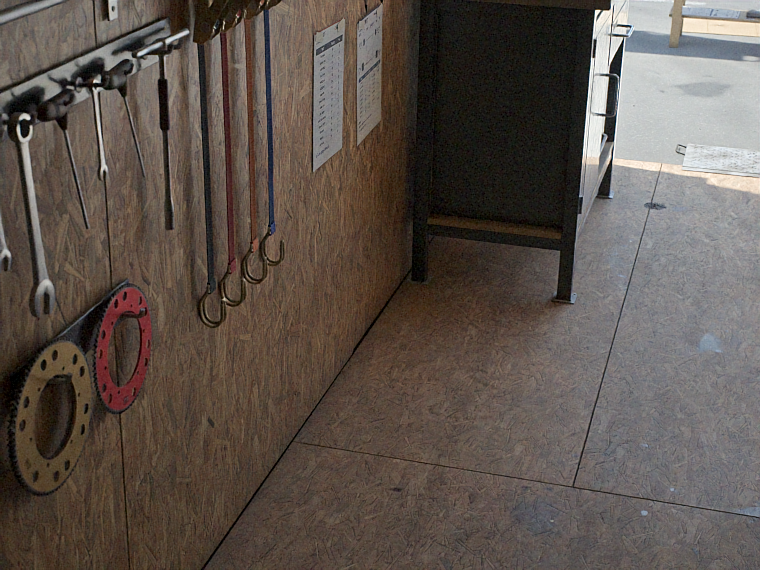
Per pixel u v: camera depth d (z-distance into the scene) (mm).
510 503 2684
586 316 3557
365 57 3076
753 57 6498
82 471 1915
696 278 3824
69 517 1892
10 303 1655
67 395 1839
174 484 2267
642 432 2971
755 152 4990
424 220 3670
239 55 2306
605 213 4327
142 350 2005
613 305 3629
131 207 1962
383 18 3209
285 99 2571
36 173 1678
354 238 3207
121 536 2081
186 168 2143
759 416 3053
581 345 3387
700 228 4215
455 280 3769
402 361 3278
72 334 1813
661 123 5350
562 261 3603
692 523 2631
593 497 2713
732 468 2833
